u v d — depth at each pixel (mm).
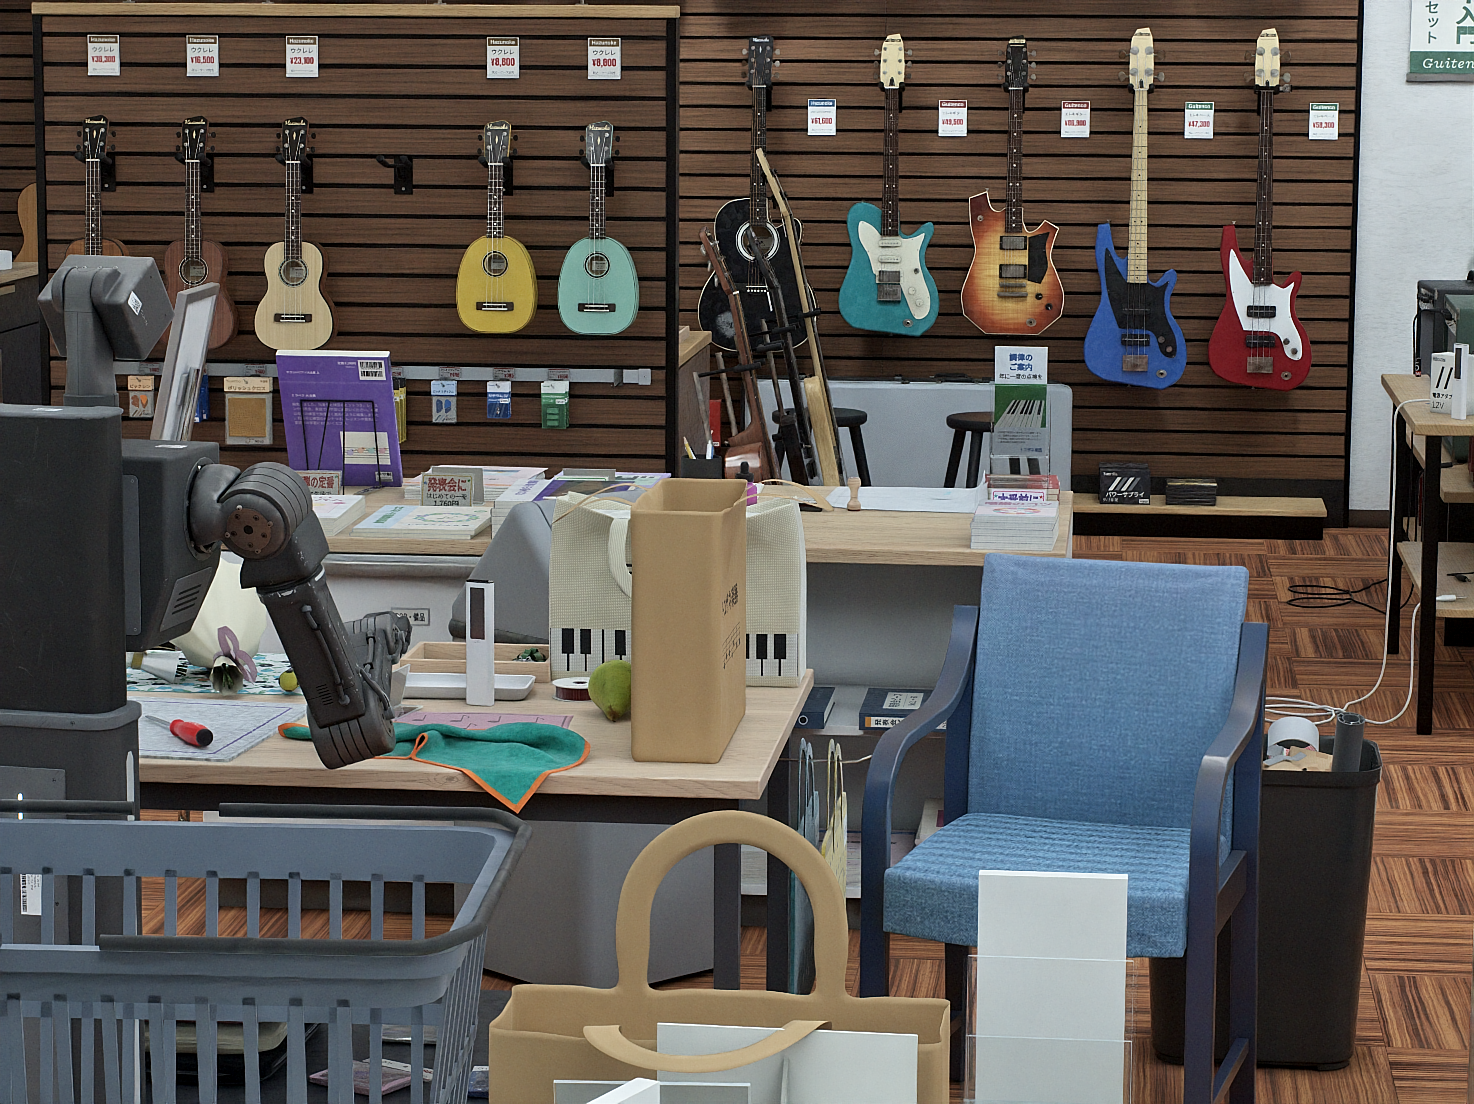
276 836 2434
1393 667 9293
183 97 9058
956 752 5584
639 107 8935
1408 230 11631
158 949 2100
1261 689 5402
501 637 6160
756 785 4549
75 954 2116
